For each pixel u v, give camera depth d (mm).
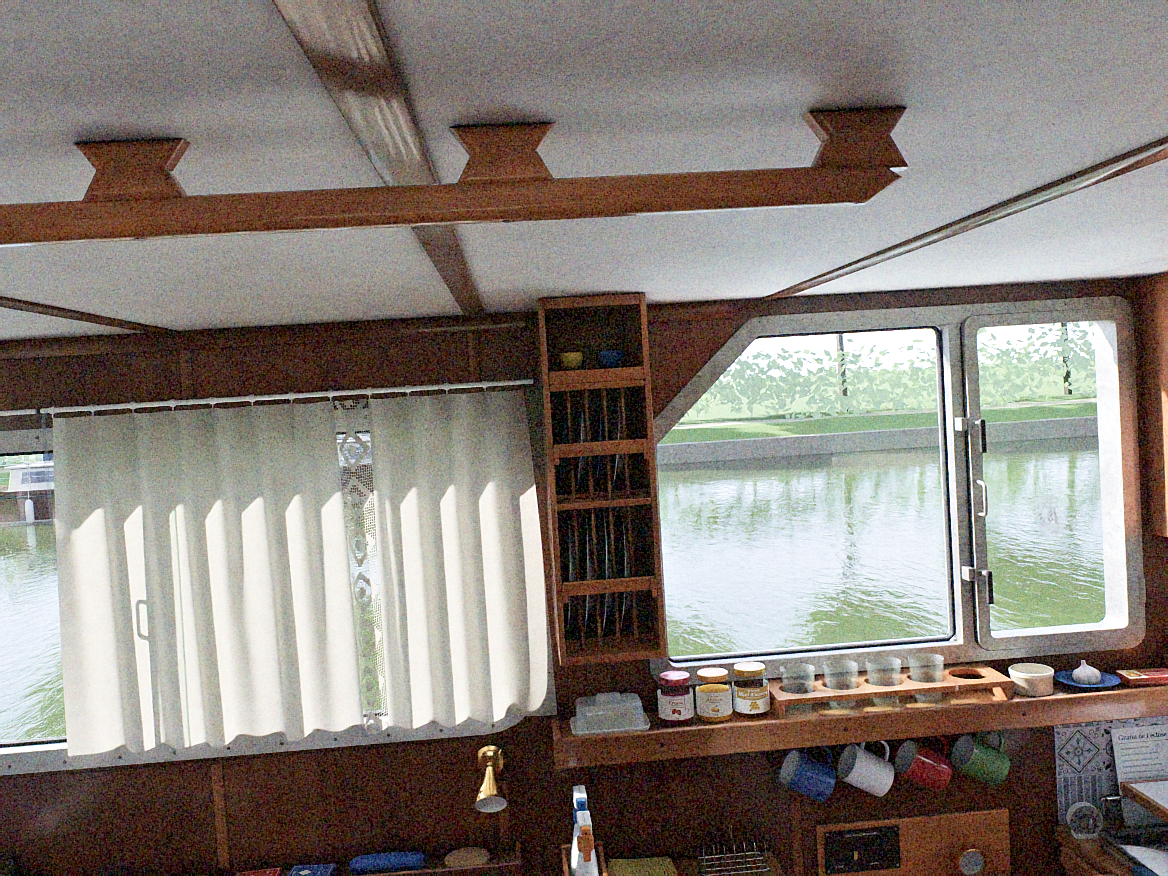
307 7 429
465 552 2094
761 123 691
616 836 2170
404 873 2000
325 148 687
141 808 2096
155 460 2012
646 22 487
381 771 2129
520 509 2077
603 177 657
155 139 639
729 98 626
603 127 676
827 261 1540
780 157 801
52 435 2053
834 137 665
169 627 2038
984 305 2183
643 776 2170
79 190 766
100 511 2044
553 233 1110
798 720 2027
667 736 2008
